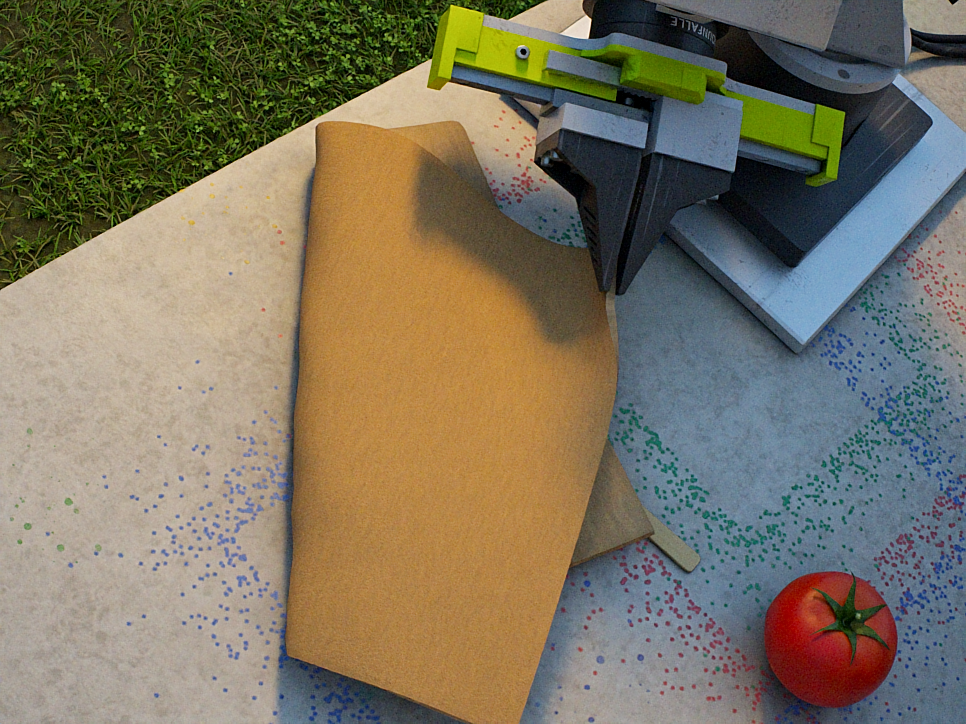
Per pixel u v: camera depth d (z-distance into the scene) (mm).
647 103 667
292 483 643
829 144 670
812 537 685
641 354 712
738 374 718
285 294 686
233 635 606
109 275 671
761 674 647
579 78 644
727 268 732
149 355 657
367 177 666
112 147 1616
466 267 668
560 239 733
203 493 632
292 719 595
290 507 638
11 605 591
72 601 598
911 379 741
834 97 705
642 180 652
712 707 635
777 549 678
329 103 1720
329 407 621
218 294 678
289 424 656
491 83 647
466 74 645
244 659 602
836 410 721
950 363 752
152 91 1676
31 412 632
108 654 591
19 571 599
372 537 593
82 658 588
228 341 668
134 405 644
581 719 620
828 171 669
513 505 613
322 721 597
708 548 671
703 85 638
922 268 778
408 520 598
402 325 640
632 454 685
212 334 668
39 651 585
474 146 749
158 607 605
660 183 647
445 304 653
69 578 602
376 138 674
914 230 789
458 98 761
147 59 1696
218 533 625
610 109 651
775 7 579
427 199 669
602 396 647
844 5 669
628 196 646
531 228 732
